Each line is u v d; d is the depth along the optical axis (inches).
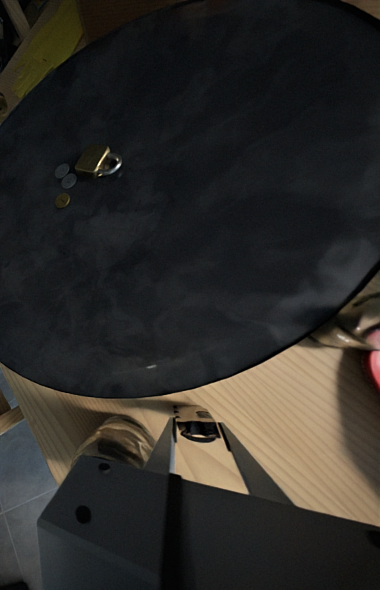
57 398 10.95
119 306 8.46
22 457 41.43
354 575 2.01
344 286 5.10
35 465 39.73
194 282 7.17
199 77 8.56
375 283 6.46
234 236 6.88
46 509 3.20
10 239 13.10
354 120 5.64
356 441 6.05
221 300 6.47
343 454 6.11
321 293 5.27
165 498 3.13
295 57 6.69
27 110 13.37
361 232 5.14
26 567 36.72
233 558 2.27
